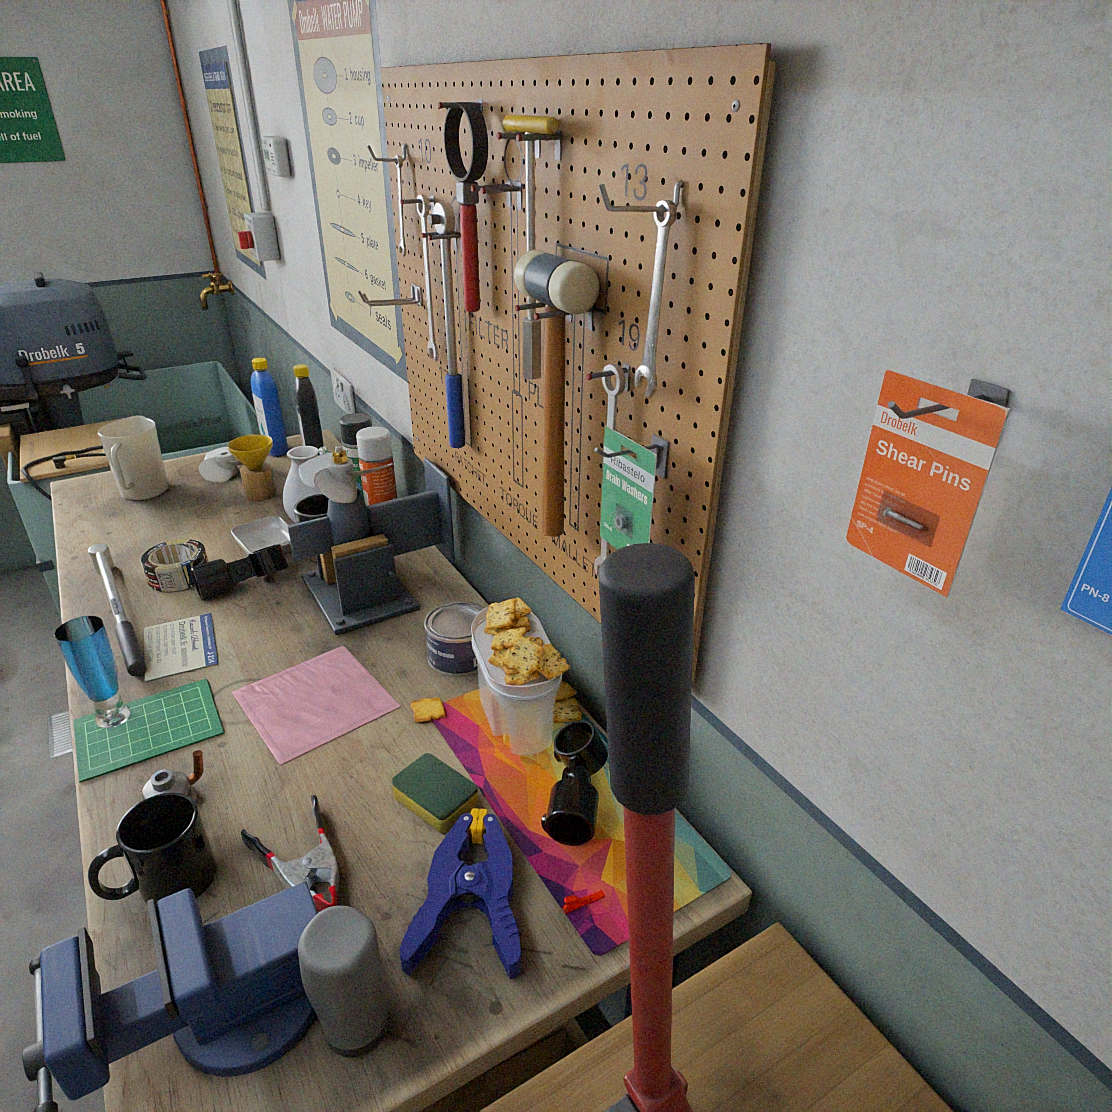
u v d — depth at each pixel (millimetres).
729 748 857
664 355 741
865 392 582
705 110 615
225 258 2793
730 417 717
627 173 717
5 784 2147
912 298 529
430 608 1333
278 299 2217
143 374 2496
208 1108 673
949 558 497
